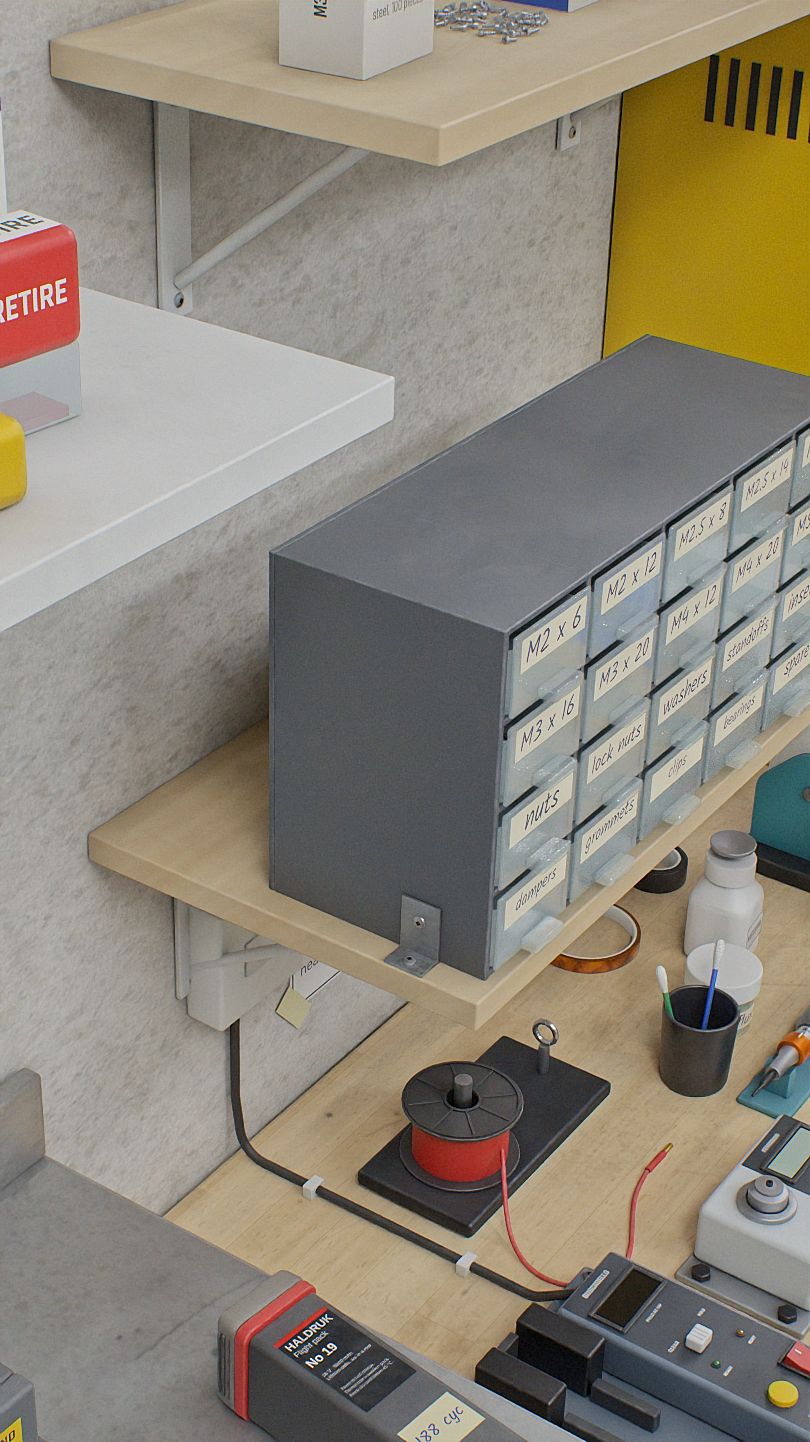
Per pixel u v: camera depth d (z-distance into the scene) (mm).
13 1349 1194
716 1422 1319
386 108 981
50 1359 1188
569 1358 1332
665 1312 1360
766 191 1503
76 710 1245
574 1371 1335
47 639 1205
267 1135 1555
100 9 1089
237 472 836
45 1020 1313
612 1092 1605
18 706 1202
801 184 1487
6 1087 1282
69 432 849
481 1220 1472
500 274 1478
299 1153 1540
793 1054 1595
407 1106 1490
